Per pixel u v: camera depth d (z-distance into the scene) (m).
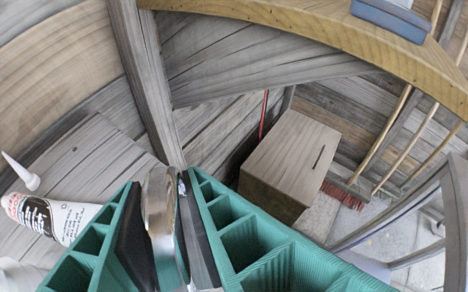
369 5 0.110
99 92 0.273
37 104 0.195
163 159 0.456
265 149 0.852
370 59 0.112
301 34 0.133
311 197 0.708
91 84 0.261
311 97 1.101
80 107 0.254
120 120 0.340
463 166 0.231
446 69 0.085
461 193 0.197
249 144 1.046
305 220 0.987
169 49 0.274
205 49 0.237
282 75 0.199
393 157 0.959
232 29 0.196
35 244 0.120
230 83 0.251
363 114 0.947
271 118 1.171
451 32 0.385
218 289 0.117
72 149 0.191
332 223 0.968
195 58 0.257
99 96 0.276
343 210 1.011
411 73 0.096
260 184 0.796
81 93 0.253
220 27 0.202
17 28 0.127
